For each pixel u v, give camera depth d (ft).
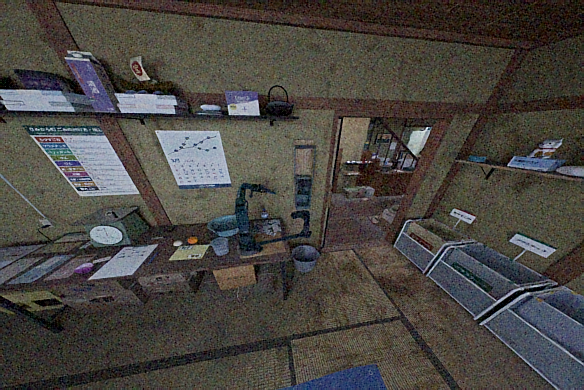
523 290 3.766
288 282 5.371
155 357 3.584
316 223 5.850
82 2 2.506
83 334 3.973
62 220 4.351
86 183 3.946
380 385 3.211
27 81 2.455
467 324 4.245
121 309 4.528
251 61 3.224
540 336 3.286
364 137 10.832
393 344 3.835
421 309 4.592
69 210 4.238
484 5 2.671
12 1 2.441
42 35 2.654
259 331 4.061
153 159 3.898
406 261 6.274
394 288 5.197
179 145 3.817
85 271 3.187
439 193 5.949
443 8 2.743
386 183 11.935
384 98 3.968
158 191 4.333
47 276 3.181
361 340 3.903
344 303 4.734
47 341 3.837
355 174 11.726
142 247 3.960
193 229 4.708
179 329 4.088
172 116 2.809
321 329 4.112
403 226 6.366
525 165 3.677
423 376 3.339
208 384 3.211
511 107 4.185
